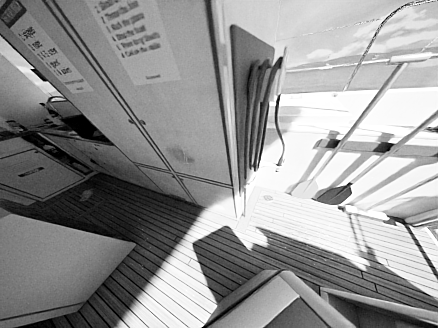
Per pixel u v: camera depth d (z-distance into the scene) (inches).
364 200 40.64
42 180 61.25
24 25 15.08
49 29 14.24
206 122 15.98
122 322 28.00
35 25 14.50
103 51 13.80
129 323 27.78
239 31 10.28
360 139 27.85
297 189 46.88
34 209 29.60
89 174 77.63
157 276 34.17
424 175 28.53
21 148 53.89
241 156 21.62
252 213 47.02
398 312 14.47
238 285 31.17
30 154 56.25
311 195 46.50
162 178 40.26
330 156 31.87
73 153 67.62
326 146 31.39
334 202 44.70
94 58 14.82
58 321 29.05
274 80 13.74
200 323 26.84
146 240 42.48
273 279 15.15
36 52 17.84
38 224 21.46
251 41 12.65
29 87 66.77
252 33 13.34
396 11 32.46
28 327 28.54
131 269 36.06
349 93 45.84
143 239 42.86
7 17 15.12
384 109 45.41
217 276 32.97
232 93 13.24
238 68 11.89
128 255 39.18
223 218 46.46
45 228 22.28
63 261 25.47
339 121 31.23
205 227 44.27
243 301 14.00
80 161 71.88
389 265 31.56
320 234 38.91
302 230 40.38
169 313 28.44
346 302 25.37
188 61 11.37
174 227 45.38
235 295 21.69
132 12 10.15
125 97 18.06
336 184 39.95
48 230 22.66
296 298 12.43
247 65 13.43
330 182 40.24
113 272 35.88
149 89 15.39
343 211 44.30
